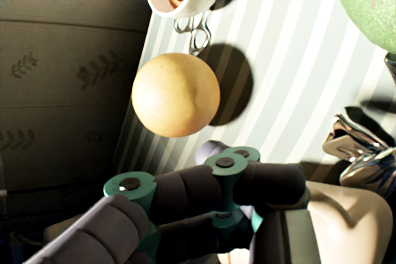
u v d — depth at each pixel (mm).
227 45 205
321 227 75
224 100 209
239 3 190
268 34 168
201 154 100
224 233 65
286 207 50
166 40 279
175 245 65
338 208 65
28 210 497
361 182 89
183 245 65
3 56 334
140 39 414
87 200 559
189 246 65
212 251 66
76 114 431
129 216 57
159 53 290
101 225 52
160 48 289
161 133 198
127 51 414
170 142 273
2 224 488
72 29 359
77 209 561
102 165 519
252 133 182
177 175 67
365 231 56
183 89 176
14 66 348
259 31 175
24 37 335
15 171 434
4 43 327
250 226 63
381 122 90
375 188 80
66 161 472
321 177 125
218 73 215
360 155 95
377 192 80
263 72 174
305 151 139
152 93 185
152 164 301
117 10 373
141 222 57
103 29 378
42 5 325
